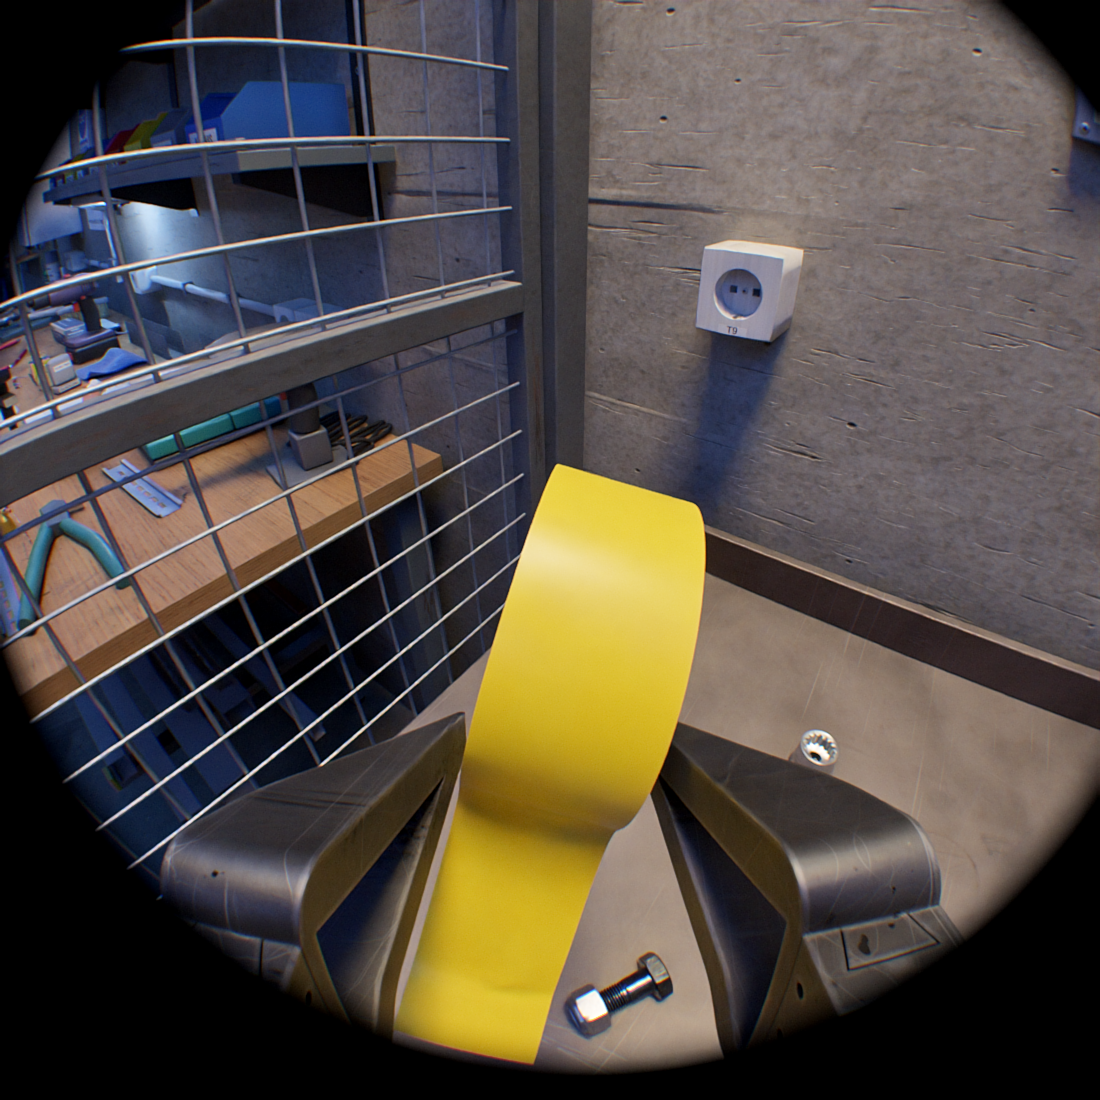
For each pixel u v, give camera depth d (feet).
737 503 1.809
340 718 4.456
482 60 1.665
